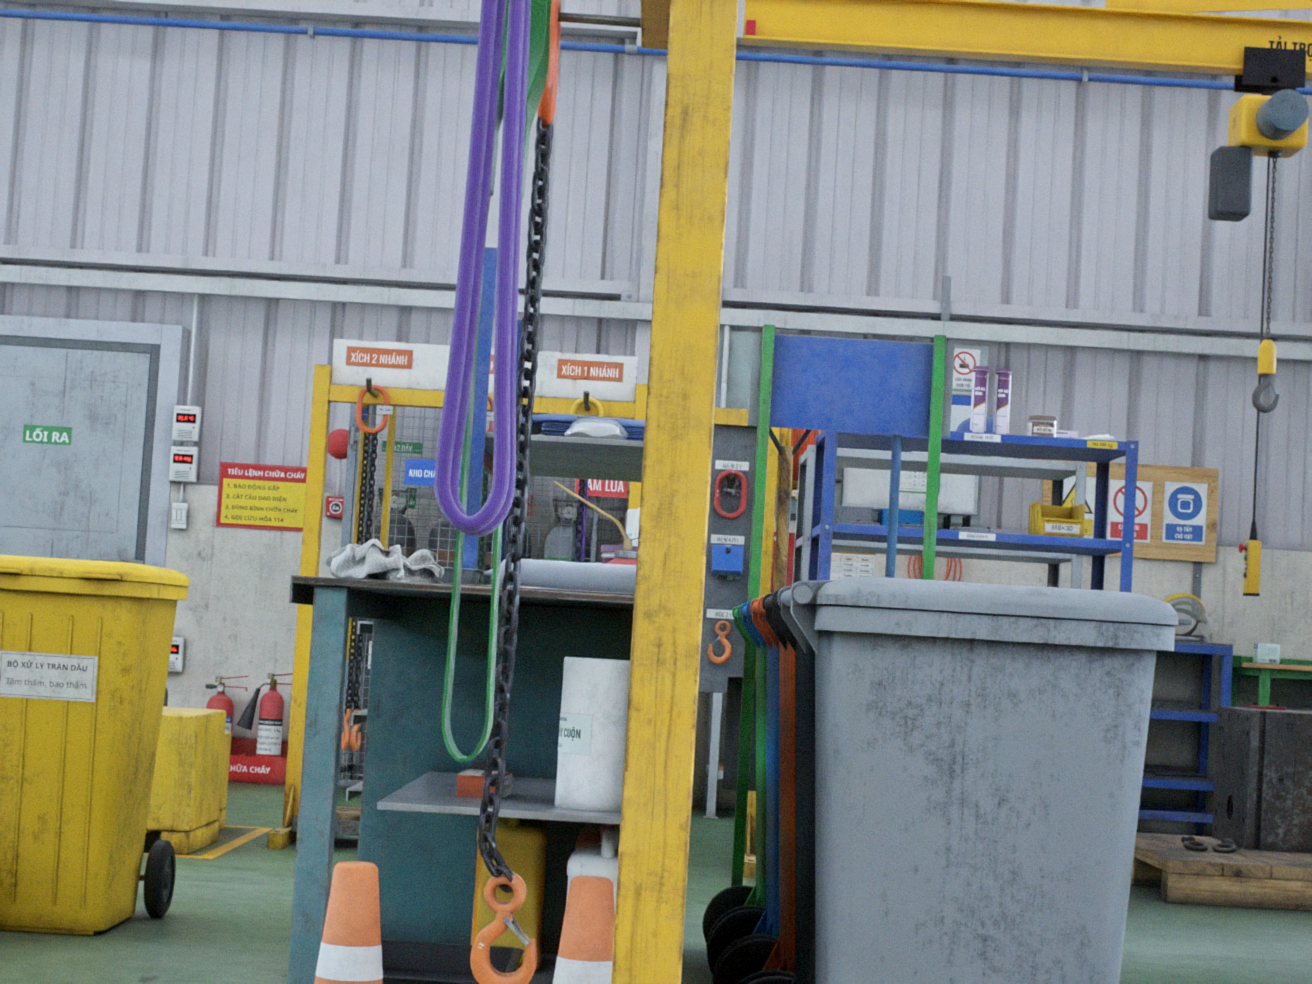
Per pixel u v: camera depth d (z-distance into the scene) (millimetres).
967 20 9287
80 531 10938
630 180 11214
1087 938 3164
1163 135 11232
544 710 4091
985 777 3167
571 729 3397
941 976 3164
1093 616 3143
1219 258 11193
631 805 2570
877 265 11214
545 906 4069
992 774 3167
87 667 5383
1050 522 7519
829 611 3171
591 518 10943
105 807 5387
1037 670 3168
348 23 11263
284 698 10886
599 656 4097
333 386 8097
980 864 3165
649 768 2573
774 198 11209
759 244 11195
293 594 3339
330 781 3319
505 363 2283
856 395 5751
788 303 11026
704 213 2613
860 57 11259
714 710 10245
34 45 11254
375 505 10272
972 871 3165
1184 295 11181
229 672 10894
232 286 10962
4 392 10977
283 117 11261
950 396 5733
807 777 3709
